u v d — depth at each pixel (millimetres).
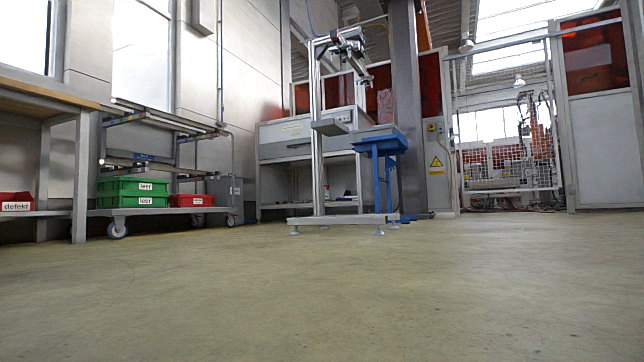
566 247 975
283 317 432
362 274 690
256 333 379
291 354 321
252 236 1826
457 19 9026
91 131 2370
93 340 376
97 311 490
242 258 987
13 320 461
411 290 546
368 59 11070
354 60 1988
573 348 312
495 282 580
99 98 2441
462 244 1135
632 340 325
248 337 368
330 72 7350
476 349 318
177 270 819
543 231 1505
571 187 3129
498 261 785
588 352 303
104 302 540
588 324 371
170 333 389
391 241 1312
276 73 4987
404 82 3423
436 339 344
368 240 1383
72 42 2292
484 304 457
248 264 872
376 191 2616
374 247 1139
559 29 3268
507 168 4885
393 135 2535
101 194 2135
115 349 348
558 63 3252
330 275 692
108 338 380
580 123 3152
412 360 300
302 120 3561
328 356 314
